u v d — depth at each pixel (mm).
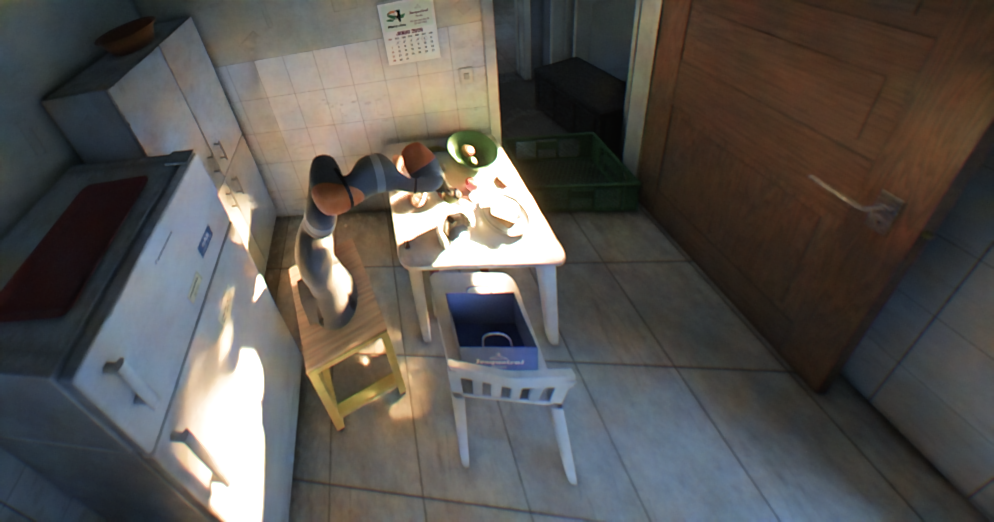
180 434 809
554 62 2847
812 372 1199
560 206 1987
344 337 1300
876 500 1015
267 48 1880
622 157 2195
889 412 1118
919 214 865
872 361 1134
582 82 2384
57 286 815
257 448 1142
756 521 1034
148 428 759
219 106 1920
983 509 956
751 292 1364
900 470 1046
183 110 1582
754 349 1336
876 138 917
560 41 2763
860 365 1169
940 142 807
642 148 1858
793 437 1143
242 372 1149
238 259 1272
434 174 1128
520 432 1305
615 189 1866
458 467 1269
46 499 1034
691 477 1127
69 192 1137
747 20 1171
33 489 1009
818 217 1084
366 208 2317
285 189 2349
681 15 1413
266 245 2136
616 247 1762
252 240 1972
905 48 830
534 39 2941
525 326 1155
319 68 1888
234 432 1044
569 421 1297
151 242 878
